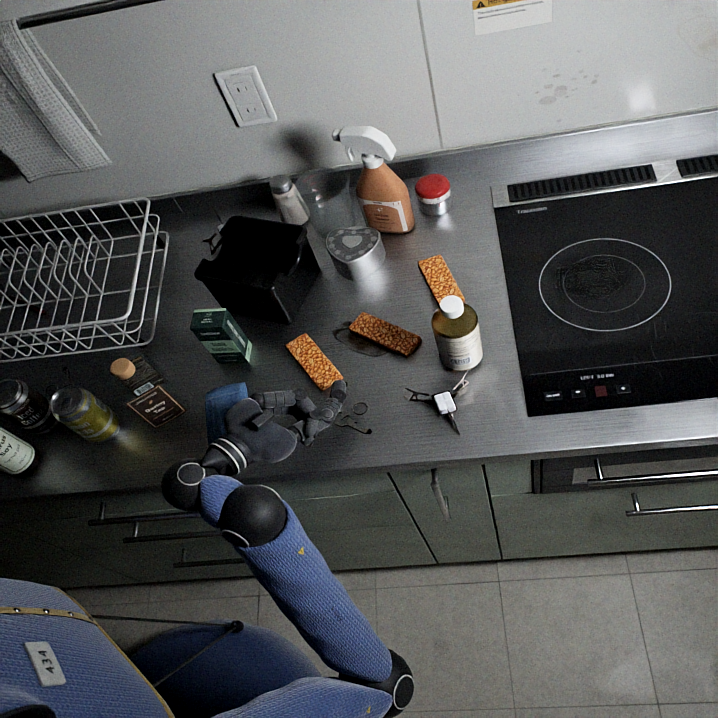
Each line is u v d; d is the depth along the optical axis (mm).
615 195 1277
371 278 1295
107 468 1198
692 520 1459
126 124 1289
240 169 1393
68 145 1249
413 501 1314
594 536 1554
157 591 1957
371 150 1167
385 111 1274
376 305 1262
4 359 1370
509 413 1104
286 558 967
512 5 1097
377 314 1251
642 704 1595
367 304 1267
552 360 1132
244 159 1370
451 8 1100
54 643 957
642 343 1116
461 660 1715
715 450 1100
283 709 977
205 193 1433
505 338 1175
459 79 1216
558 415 1087
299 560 981
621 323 1142
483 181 1363
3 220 1401
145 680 1074
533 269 1229
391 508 1349
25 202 1464
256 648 1649
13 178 1403
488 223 1307
